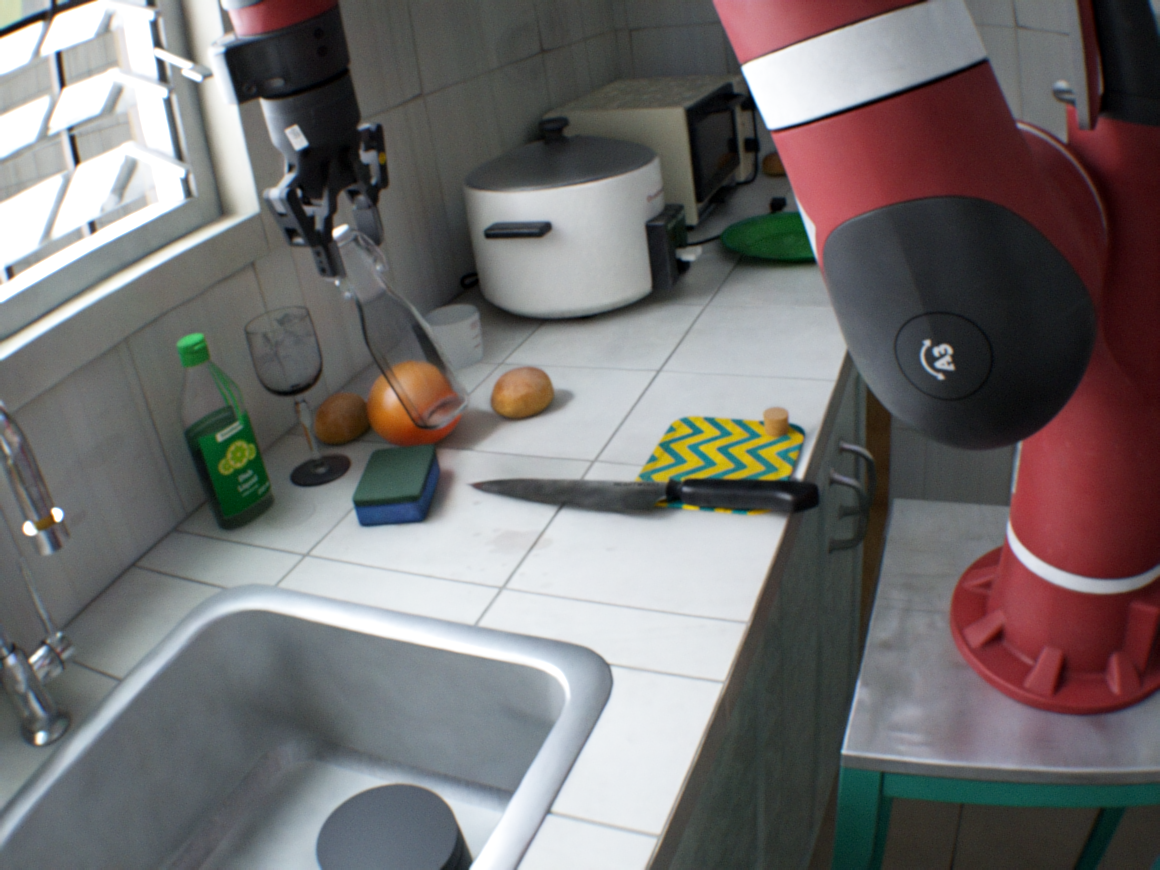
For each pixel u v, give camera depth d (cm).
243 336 98.6
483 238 120.6
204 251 90.5
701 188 146.4
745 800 84.0
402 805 68.1
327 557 83.0
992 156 34.3
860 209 36.3
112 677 70.9
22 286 76.1
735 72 181.6
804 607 103.2
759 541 76.5
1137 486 53.0
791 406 95.7
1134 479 52.9
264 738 82.6
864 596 187.9
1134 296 49.1
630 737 59.7
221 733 77.6
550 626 70.8
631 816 53.9
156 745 70.3
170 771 71.6
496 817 75.1
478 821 75.2
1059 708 58.0
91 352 78.2
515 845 52.7
